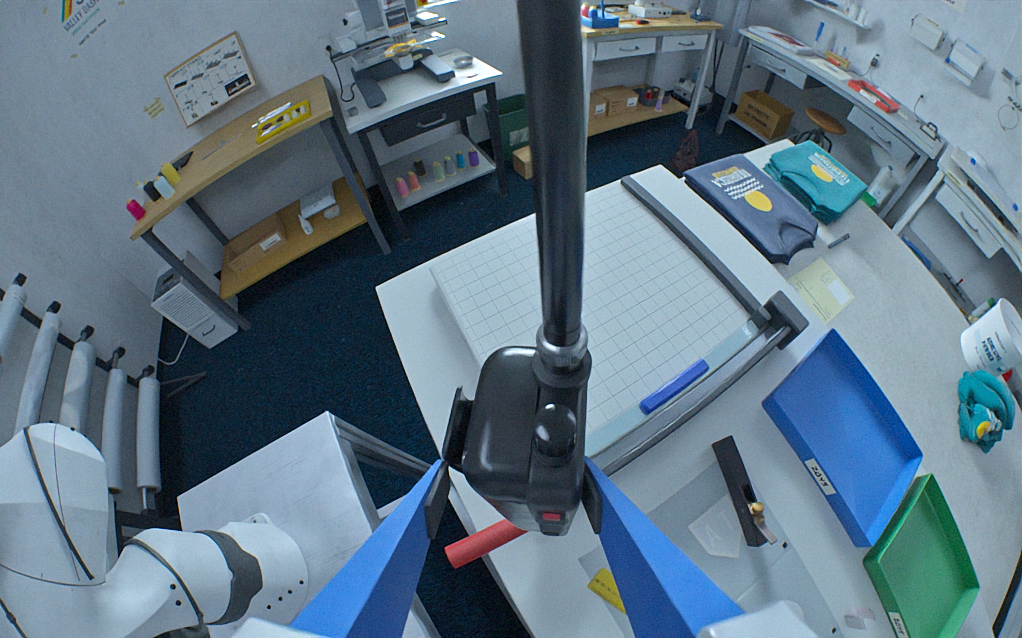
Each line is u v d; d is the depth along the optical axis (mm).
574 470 91
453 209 2063
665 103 2276
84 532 115
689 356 490
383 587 52
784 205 758
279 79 1361
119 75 798
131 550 177
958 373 478
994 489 298
